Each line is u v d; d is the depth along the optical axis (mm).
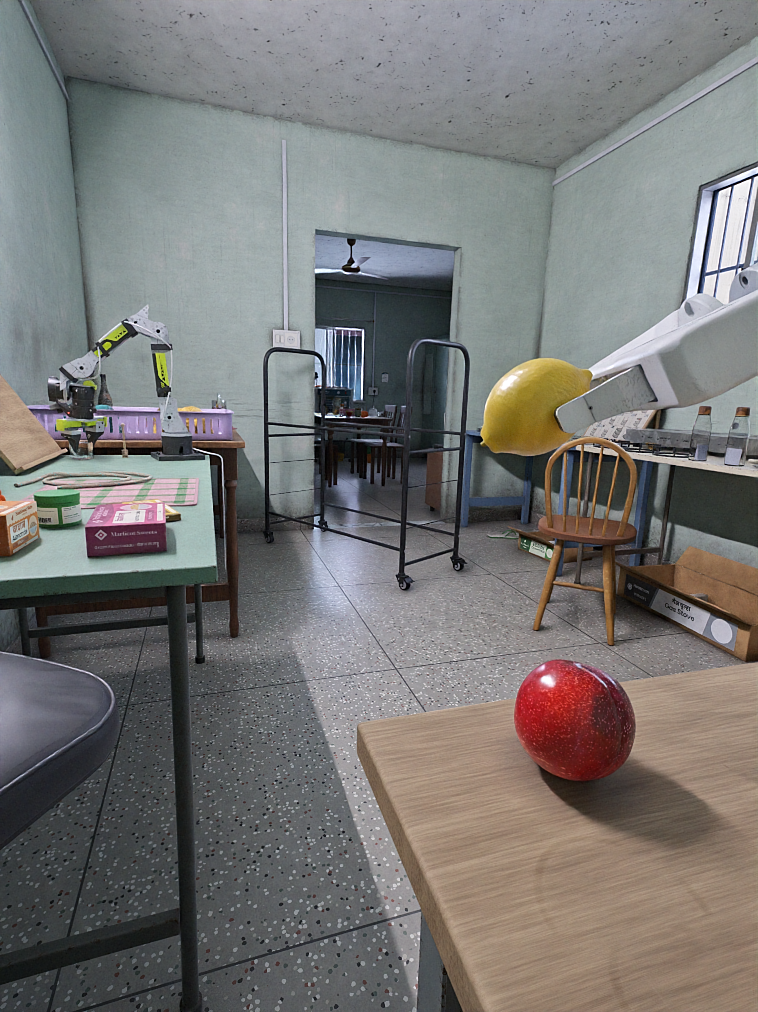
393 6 2423
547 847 264
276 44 2704
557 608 2614
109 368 3393
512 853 259
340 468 7369
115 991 916
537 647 2195
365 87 3040
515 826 275
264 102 3231
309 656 2059
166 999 905
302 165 3493
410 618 2440
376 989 926
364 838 1228
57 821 1258
